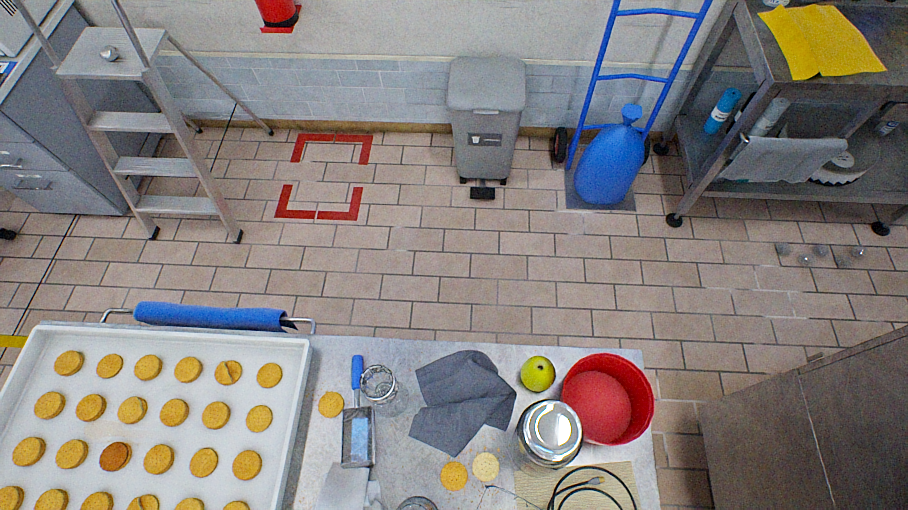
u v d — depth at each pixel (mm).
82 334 995
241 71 2147
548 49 1970
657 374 1859
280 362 977
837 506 997
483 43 1960
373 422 904
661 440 1743
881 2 1576
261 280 2066
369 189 2292
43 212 2246
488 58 1929
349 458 876
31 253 2139
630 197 2251
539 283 2050
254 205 2254
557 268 2083
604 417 922
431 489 868
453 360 980
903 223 2179
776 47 1491
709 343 1916
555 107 2253
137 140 2237
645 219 2200
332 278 2069
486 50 1991
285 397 944
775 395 1221
